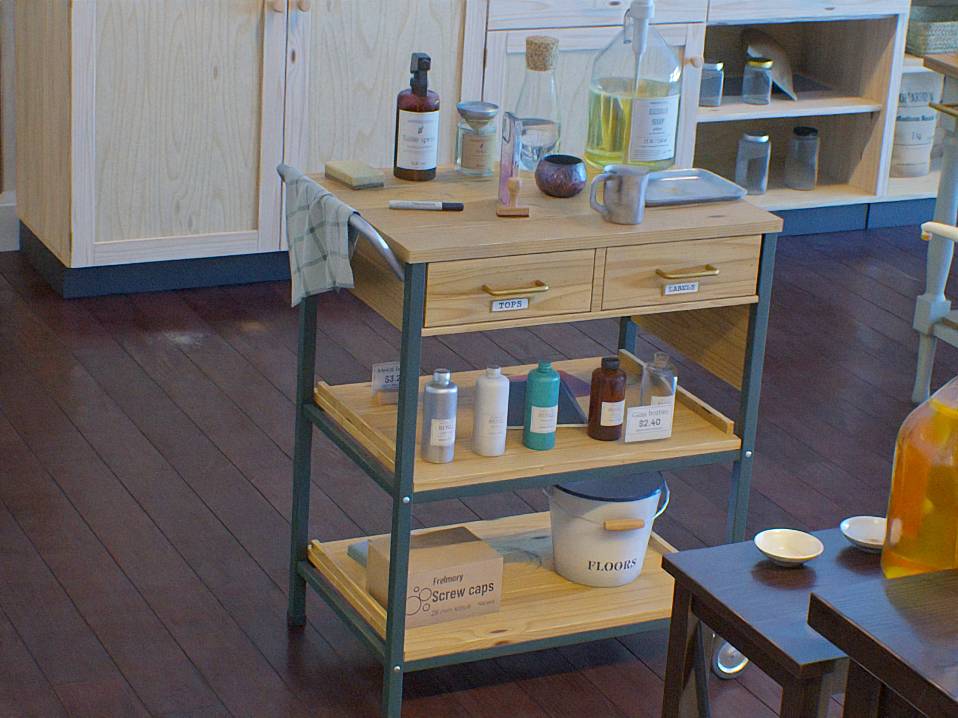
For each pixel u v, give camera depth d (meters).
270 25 5.819
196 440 5.058
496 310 3.705
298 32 5.858
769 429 5.336
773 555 2.670
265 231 6.001
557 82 6.247
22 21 5.970
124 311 5.834
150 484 4.815
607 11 6.234
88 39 5.623
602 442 3.960
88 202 5.761
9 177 6.196
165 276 6.001
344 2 5.896
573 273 3.749
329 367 5.543
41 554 4.465
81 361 5.477
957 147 5.324
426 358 5.645
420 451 3.871
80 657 4.078
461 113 3.999
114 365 5.465
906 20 6.704
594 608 4.048
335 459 5.005
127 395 5.287
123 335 5.666
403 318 3.656
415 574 3.895
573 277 3.751
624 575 4.131
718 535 4.749
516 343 5.790
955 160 5.340
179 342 5.643
